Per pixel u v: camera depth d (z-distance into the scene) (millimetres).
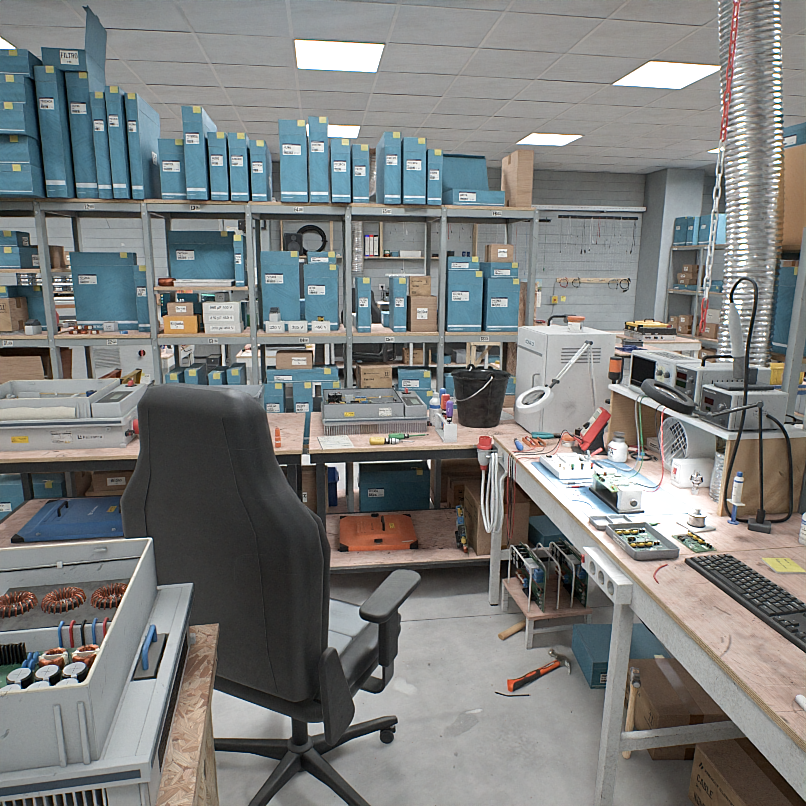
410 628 2770
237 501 1332
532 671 2439
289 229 8651
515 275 3484
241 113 5738
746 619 1343
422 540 3207
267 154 3251
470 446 2833
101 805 867
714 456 2037
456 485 3692
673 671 2202
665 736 1764
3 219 8122
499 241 9088
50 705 804
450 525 3395
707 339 8027
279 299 3420
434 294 9132
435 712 2245
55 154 2954
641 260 9357
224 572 1410
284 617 1375
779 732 1053
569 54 4044
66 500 3203
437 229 8928
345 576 3230
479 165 3604
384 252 8764
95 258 3345
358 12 3411
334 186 3163
